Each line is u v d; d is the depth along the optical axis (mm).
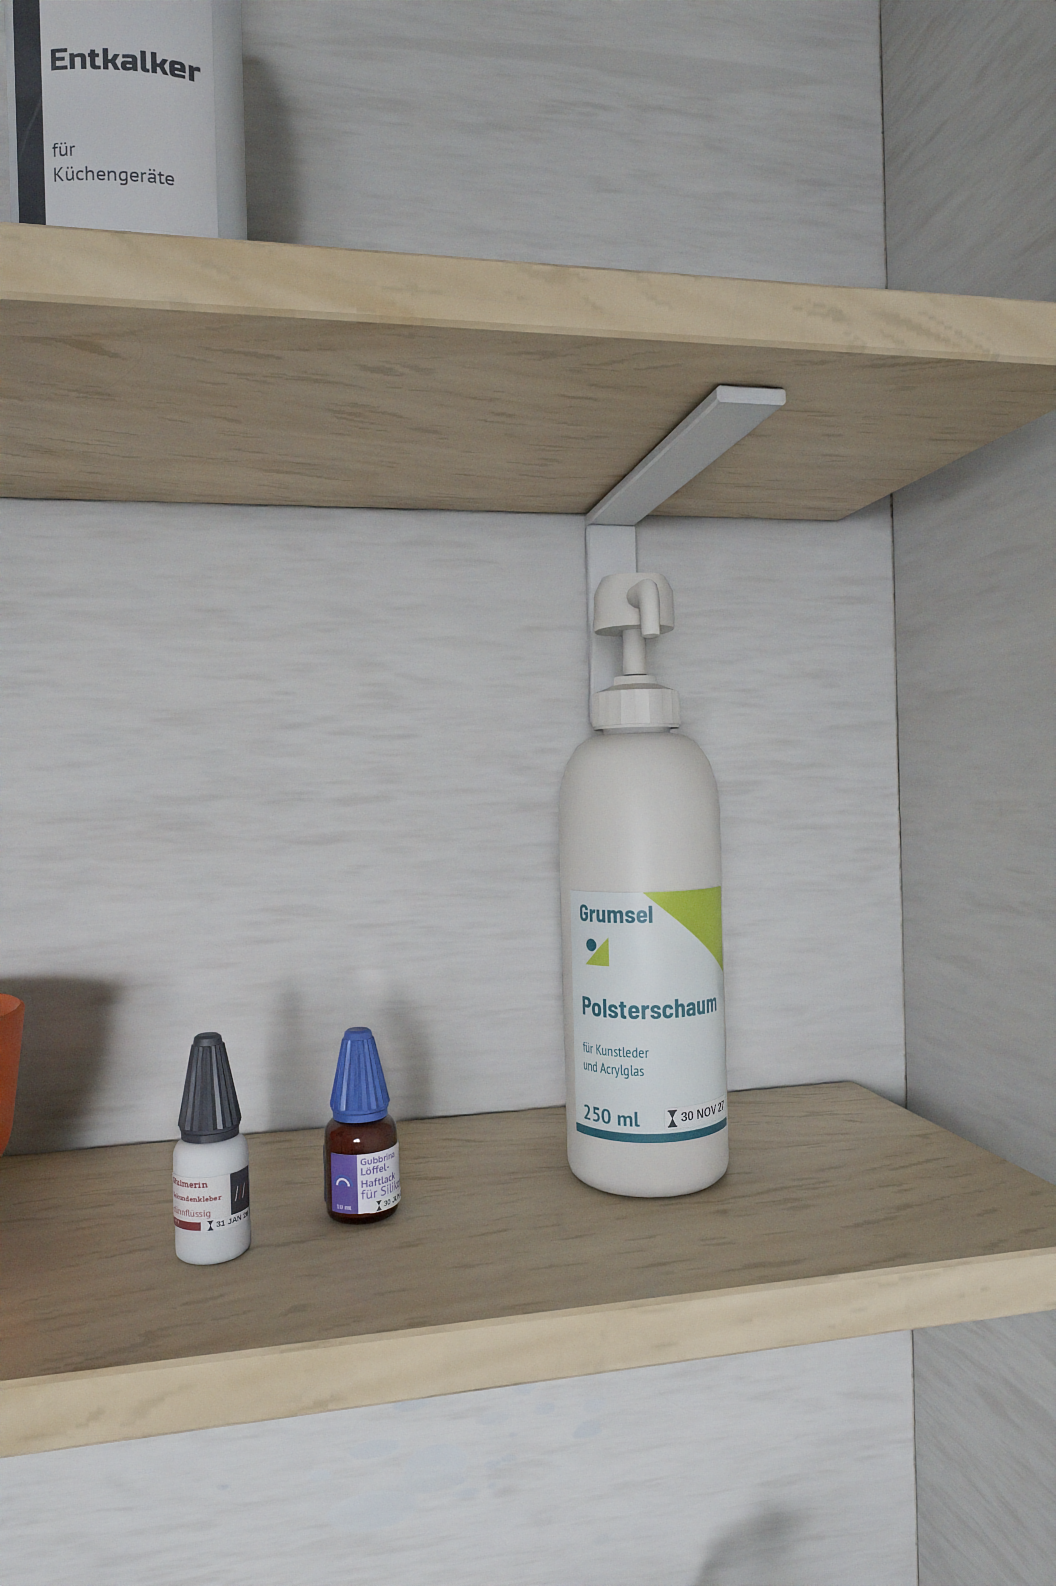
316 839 493
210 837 483
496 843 510
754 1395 537
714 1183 408
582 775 401
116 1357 292
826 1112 492
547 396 360
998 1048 478
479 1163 437
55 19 354
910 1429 554
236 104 376
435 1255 351
